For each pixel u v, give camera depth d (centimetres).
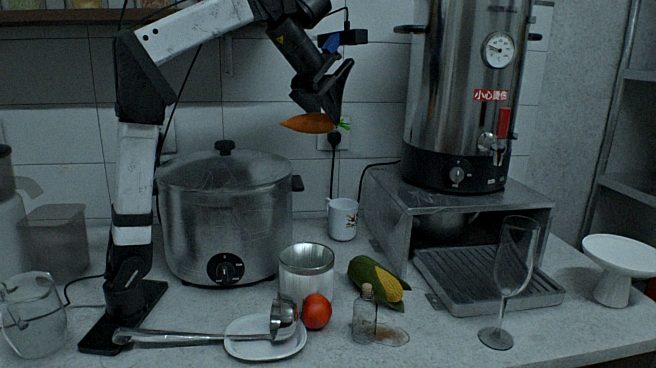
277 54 94.5
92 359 56.3
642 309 71.0
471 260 83.8
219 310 69.5
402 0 95.2
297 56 68.1
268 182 71.8
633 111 117.7
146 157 59.1
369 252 91.8
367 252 91.8
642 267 70.2
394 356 60.0
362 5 94.1
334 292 76.1
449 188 82.2
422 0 77.9
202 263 72.6
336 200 99.5
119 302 62.3
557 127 114.7
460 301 69.6
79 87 89.1
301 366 57.6
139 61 52.9
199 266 72.9
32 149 91.5
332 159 103.0
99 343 58.3
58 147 92.4
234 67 93.8
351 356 59.8
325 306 64.1
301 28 67.3
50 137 91.4
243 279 74.9
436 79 78.1
